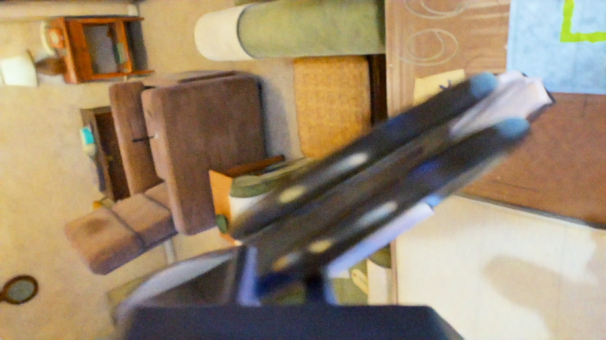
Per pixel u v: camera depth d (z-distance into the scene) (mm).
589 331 481
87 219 2230
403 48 603
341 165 142
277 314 119
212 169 2030
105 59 3450
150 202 2283
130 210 2232
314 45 943
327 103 1340
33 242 3338
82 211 3542
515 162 519
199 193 2009
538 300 520
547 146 485
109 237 1979
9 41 3005
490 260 558
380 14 773
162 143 1900
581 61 433
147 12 3136
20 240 3275
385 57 1255
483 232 555
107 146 3101
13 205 3202
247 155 2158
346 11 826
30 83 2949
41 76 3173
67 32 2882
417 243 650
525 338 547
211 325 114
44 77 3187
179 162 1920
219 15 1230
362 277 1261
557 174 485
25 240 3298
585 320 482
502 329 571
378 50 836
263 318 117
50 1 2791
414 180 134
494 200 552
